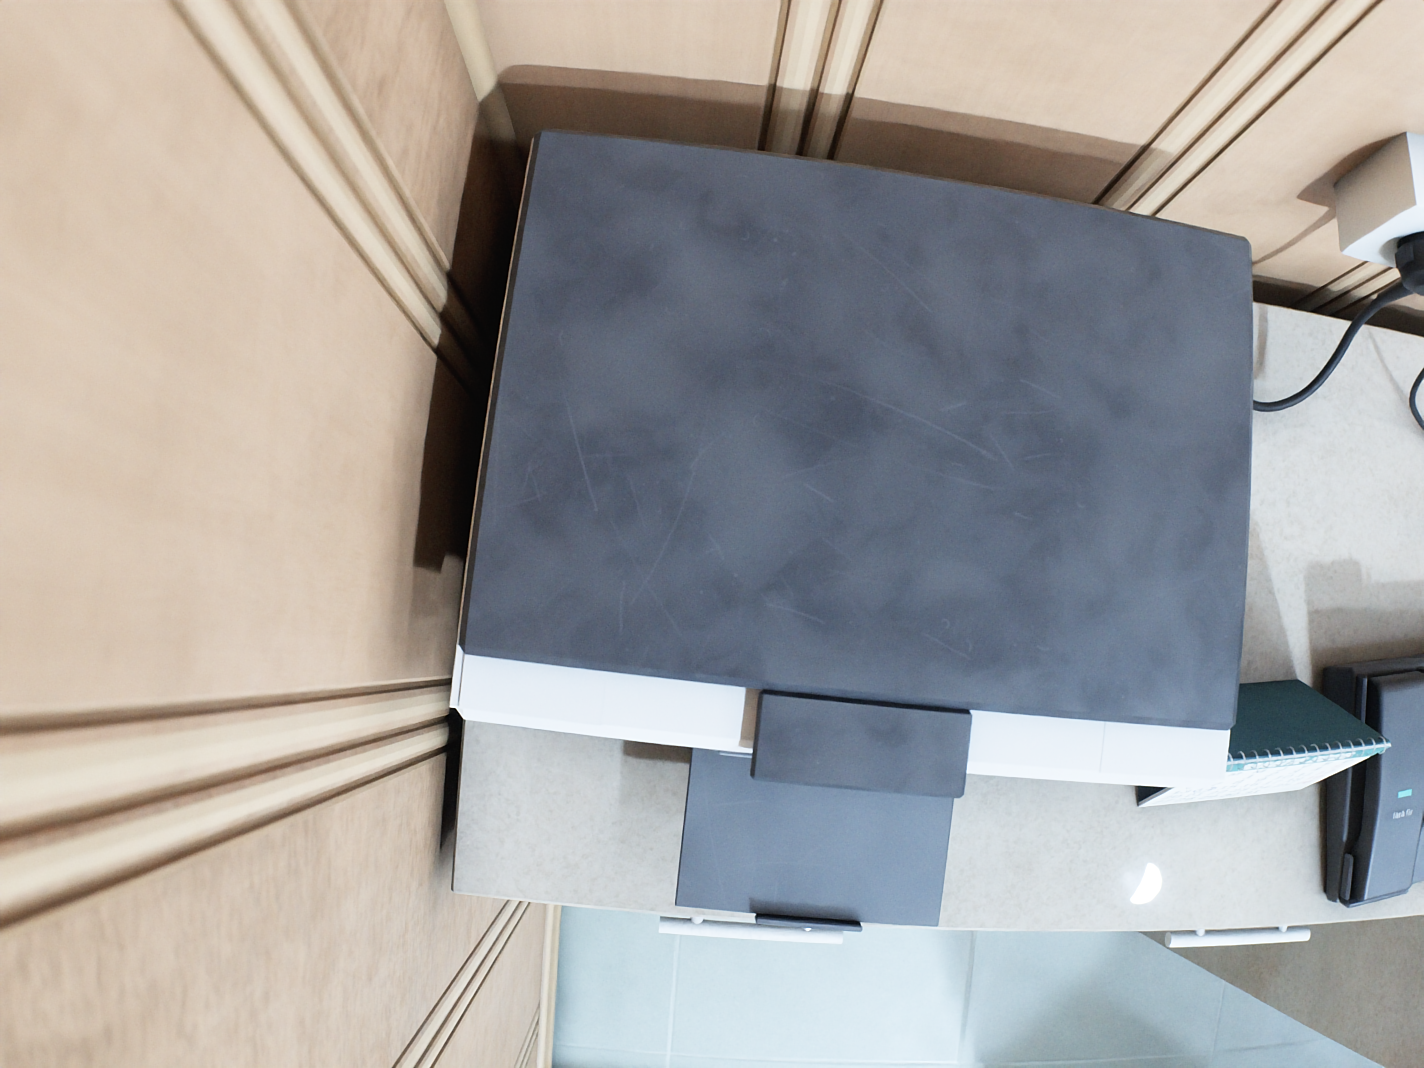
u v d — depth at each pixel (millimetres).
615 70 537
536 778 628
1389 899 647
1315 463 674
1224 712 483
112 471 228
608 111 583
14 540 188
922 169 623
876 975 1356
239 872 319
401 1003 547
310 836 391
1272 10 409
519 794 626
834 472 484
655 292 488
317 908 401
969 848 637
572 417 481
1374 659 663
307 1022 386
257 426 315
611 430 481
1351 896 625
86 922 218
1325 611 664
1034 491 488
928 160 610
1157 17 432
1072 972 1368
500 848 622
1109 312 499
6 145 165
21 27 159
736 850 572
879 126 575
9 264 174
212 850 299
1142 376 497
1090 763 489
